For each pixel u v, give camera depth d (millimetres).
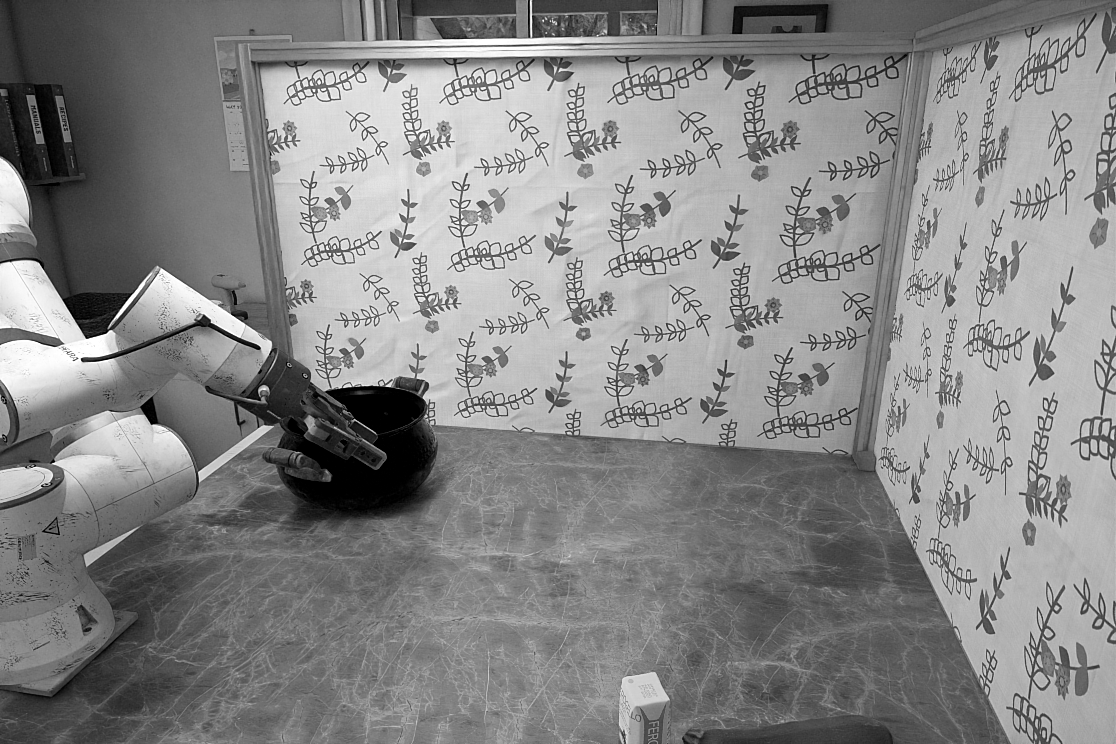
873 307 1332
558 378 1487
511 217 1401
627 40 1242
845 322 1354
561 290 1429
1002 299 862
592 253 1395
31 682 853
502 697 845
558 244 1401
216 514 1230
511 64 1314
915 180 1226
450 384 1533
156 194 2740
